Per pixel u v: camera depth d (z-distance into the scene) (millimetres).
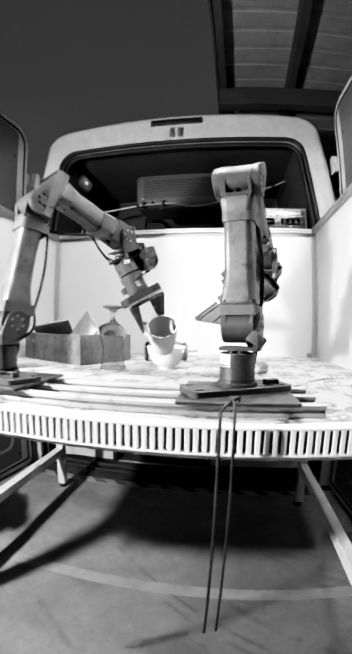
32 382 608
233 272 567
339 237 1076
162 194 2301
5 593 788
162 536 1197
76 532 1193
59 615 736
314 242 1390
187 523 1294
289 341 1435
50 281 1563
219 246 1484
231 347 559
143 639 672
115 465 1874
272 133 1645
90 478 1707
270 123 1645
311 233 1391
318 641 602
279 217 1775
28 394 556
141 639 671
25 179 1736
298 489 1385
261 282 609
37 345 1234
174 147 1787
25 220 650
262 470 1796
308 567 943
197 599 838
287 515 1312
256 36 1859
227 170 568
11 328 629
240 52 2060
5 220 1181
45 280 1515
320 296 1346
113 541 1151
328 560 963
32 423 510
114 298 1571
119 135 1805
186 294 1512
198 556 1065
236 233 565
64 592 841
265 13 1610
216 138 1686
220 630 701
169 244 1523
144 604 816
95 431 490
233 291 564
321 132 3099
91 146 1837
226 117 1689
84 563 1002
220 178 570
